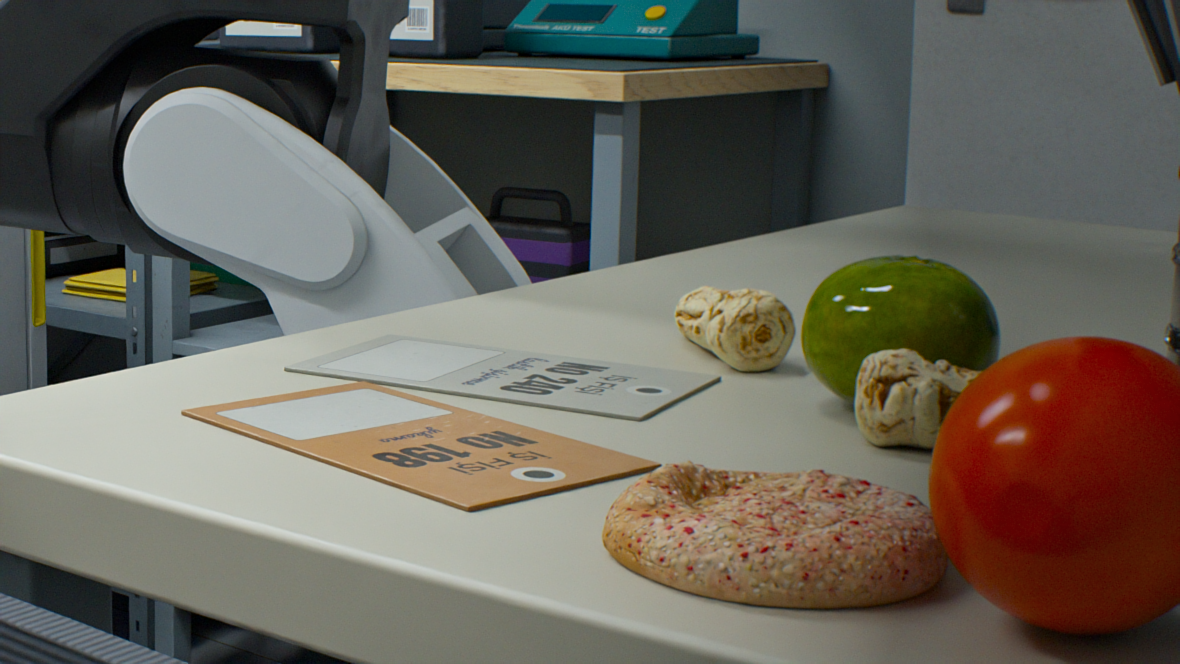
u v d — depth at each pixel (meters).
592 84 1.846
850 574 0.360
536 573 0.391
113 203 1.012
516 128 2.508
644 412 0.529
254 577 0.432
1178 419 0.315
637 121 1.871
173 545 0.451
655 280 0.776
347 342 0.646
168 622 2.469
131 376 0.594
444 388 0.564
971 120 1.929
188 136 0.956
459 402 0.552
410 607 0.399
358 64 0.972
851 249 0.867
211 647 2.640
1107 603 0.318
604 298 0.732
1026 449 0.317
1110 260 0.833
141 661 0.235
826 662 0.334
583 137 2.432
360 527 0.426
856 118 2.145
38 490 0.485
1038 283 0.766
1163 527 0.310
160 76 0.999
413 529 0.424
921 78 1.965
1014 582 0.323
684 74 1.905
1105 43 1.802
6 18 1.007
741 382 0.575
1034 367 0.328
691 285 0.763
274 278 0.962
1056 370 0.324
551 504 0.442
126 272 2.464
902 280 0.510
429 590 0.394
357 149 0.984
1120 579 0.313
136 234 1.022
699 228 2.327
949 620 0.354
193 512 0.444
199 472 0.476
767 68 2.041
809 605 0.362
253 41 2.265
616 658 0.361
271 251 0.951
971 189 1.941
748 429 0.514
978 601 0.364
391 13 1.012
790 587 0.361
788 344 0.587
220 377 0.591
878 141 2.129
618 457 0.479
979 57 1.910
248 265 0.960
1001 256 0.845
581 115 2.429
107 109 1.007
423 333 0.662
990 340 0.506
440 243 0.984
